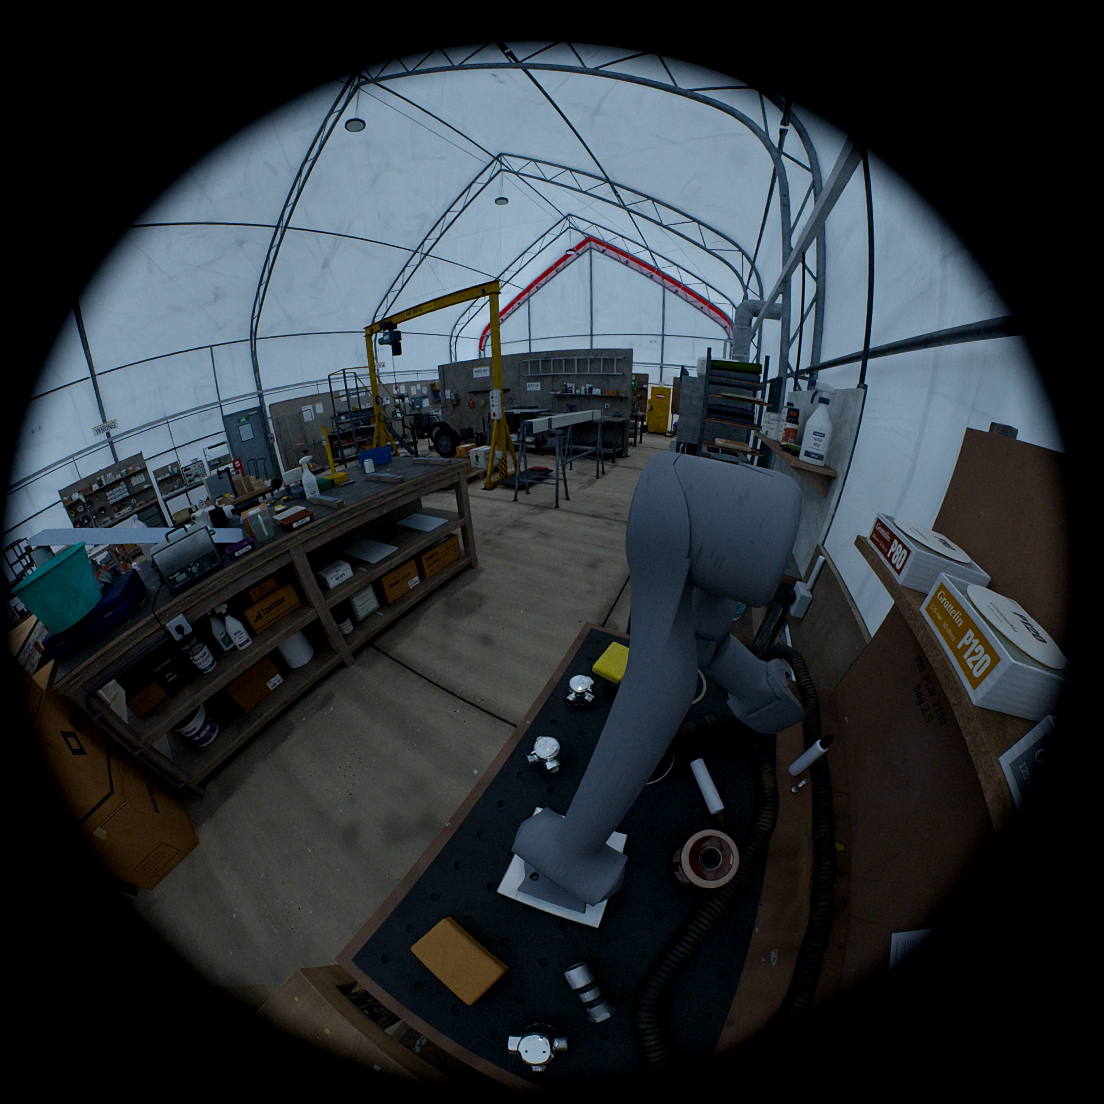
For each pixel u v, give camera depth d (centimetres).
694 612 30.7
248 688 120.2
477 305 936.7
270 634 124.7
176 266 189.8
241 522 134.2
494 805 39.7
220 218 177.6
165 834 51.2
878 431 86.2
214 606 95.0
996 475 15.0
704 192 225.1
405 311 398.9
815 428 69.1
